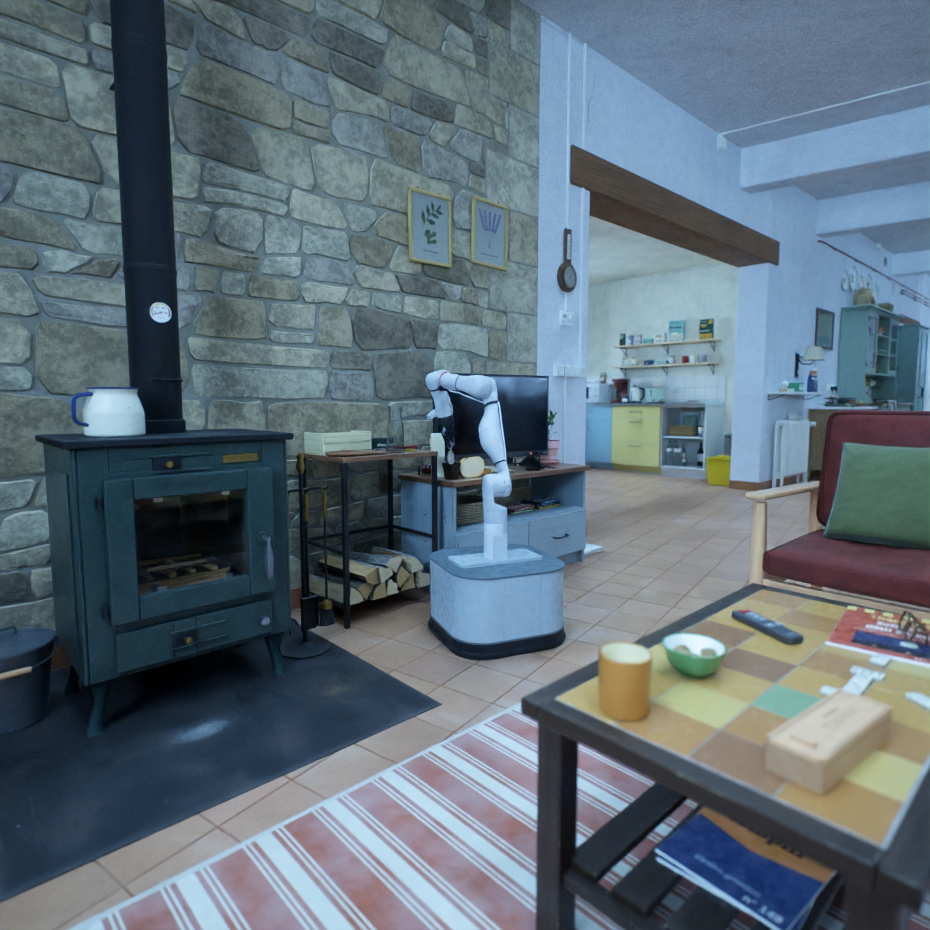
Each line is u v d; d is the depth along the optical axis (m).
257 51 2.435
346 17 2.690
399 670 2.077
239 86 2.393
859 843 0.667
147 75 1.823
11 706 1.670
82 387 2.100
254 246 2.480
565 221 3.812
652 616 2.597
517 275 3.548
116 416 1.689
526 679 2.011
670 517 4.819
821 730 0.813
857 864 0.646
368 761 1.551
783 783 0.773
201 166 2.331
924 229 7.759
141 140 1.828
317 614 2.225
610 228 5.865
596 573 3.249
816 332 7.002
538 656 2.190
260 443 1.904
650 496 5.889
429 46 3.014
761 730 0.897
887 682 1.050
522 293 3.588
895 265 9.065
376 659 2.166
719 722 0.920
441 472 2.887
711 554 3.650
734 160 5.336
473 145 3.256
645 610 2.672
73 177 2.043
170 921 1.070
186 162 2.282
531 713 0.982
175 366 1.947
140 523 2.034
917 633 1.184
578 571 3.288
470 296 3.311
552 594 2.244
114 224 2.146
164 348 1.908
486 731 1.687
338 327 2.773
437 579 2.351
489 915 1.081
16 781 1.466
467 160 3.248
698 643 1.129
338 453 2.445
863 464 2.144
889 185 6.332
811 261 6.788
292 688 1.941
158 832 1.296
